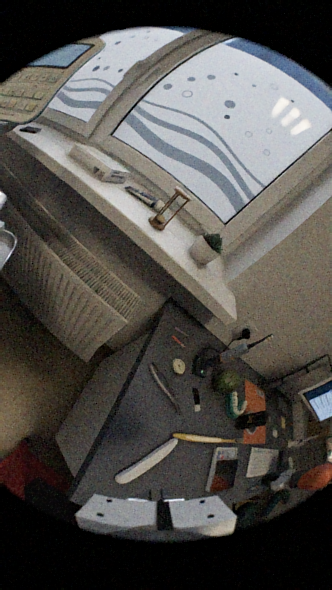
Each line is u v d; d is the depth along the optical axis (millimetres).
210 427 375
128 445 234
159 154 562
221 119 407
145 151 566
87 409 482
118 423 260
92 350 738
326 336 506
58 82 58
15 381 554
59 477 249
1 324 661
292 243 403
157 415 323
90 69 265
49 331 881
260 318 573
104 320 561
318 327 502
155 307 695
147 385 364
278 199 499
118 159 608
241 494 190
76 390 776
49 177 504
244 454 347
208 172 555
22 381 585
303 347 577
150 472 202
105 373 676
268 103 282
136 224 396
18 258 569
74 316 621
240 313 589
